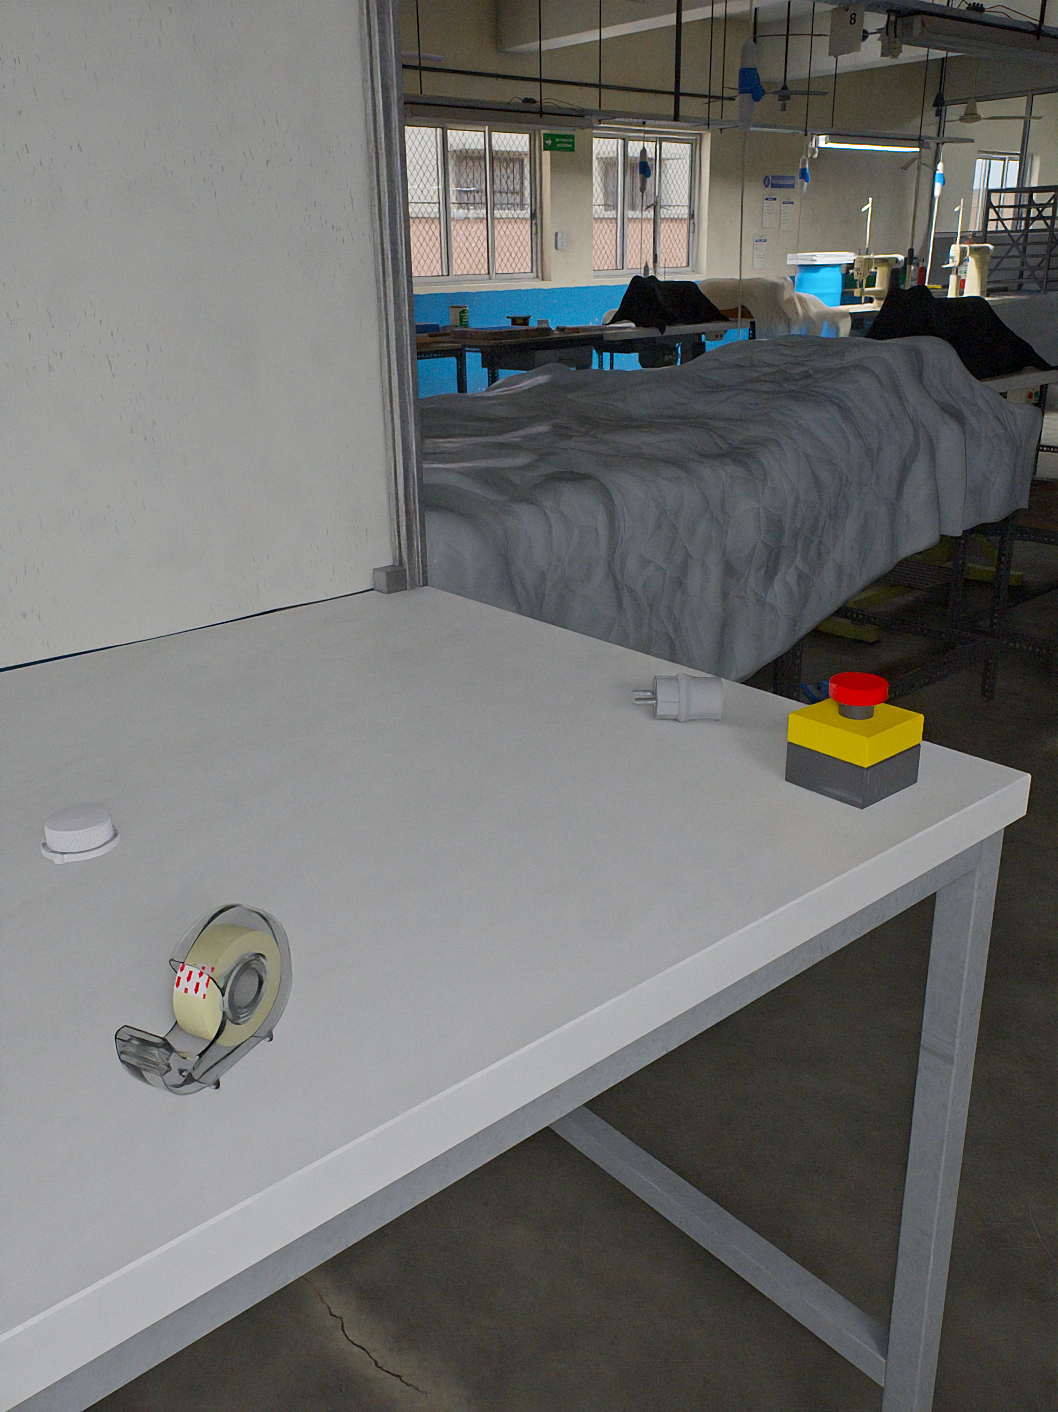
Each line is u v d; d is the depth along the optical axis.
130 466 1.192
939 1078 0.966
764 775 0.892
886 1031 1.898
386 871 0.764
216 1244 0.495
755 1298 1.423
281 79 1.197
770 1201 1.566
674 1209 1.282
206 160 1.167
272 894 0.740
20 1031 0.614
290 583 1.350
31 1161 0.526
